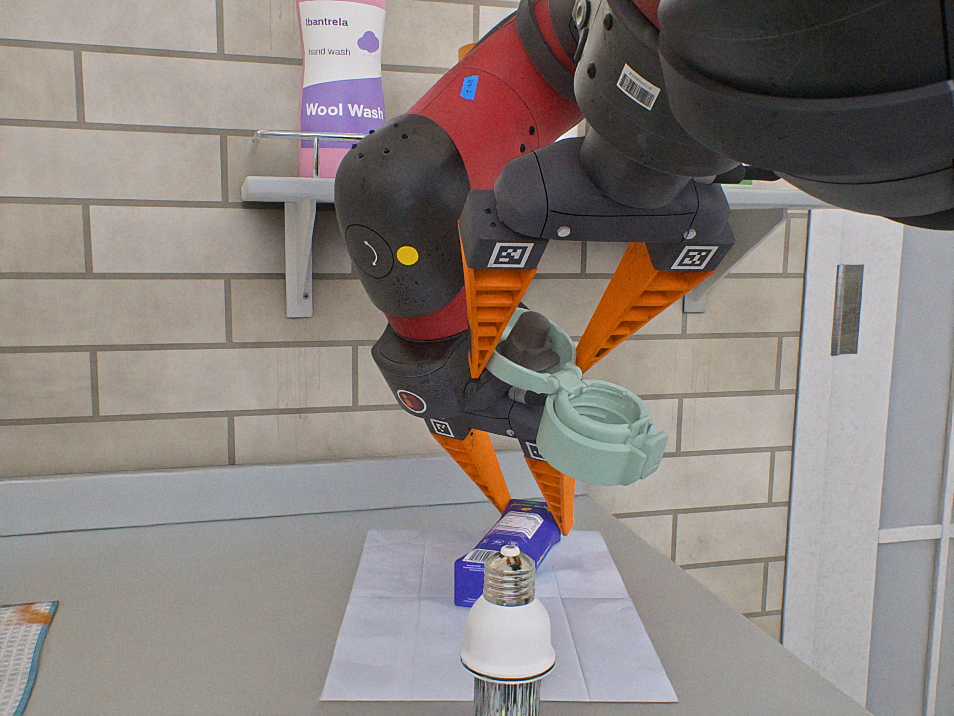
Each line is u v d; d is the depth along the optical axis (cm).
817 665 107.8
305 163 72.9
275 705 52.7
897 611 111.1
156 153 80.0
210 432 84.7
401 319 59.0
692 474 98.8
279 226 83.6
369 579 71.0
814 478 102.5
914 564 110.7
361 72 72.3
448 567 73.7
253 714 51.7
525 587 45.3
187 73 79.7
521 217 40.0
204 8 79.3
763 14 15.4
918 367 106.7
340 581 70.8
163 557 75.4
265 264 83.8
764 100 17.5
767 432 100.5
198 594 68.0
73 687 54.5
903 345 105.7
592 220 40.1
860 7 14.8
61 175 78.3
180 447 84.2
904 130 16.9
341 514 86.9
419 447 90.2
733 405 98.9
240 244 82.9
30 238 78.4
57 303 79.7
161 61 79.0
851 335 102.2
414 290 56.0
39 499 80.1
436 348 59.1
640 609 66.5
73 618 63.8
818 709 53.2
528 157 41.0
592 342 52.8
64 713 51.7
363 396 88.0
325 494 86.8
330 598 67.6
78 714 51.6
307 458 87.4
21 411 80.2
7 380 79.5
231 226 82.5
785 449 101.4
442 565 74.1
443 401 60.3
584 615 65.1
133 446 83.1
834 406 103.2
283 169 83.0
